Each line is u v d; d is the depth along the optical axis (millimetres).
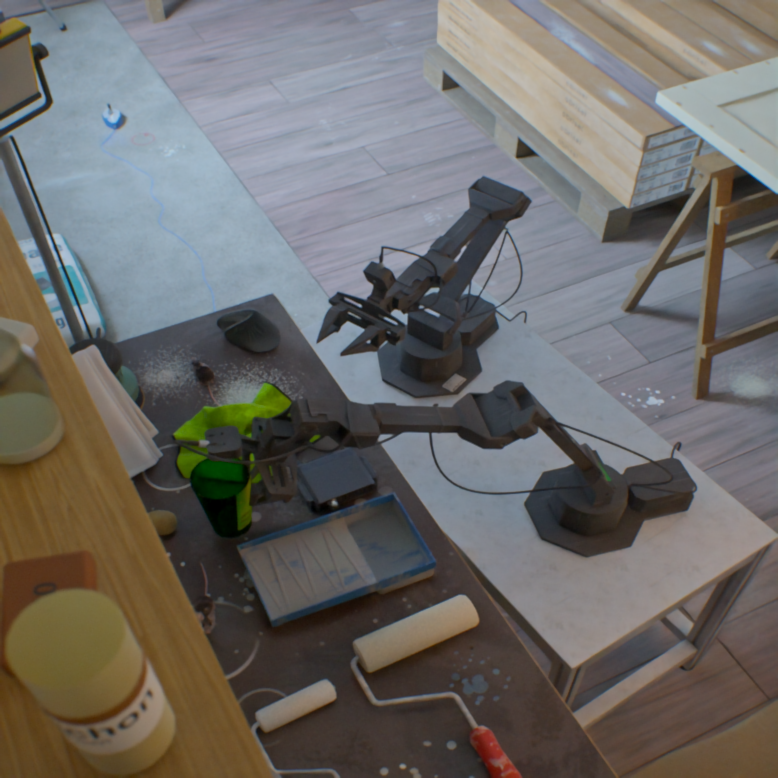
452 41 3744
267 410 1718
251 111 3802
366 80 3941
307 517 1617
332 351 2105
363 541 1582
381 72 3980
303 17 4283
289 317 1929
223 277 3189
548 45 3290
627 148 3038
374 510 1604
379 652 1405
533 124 3462
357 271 3184
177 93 3892
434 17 4272
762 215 3353
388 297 1742
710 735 2162
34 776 701
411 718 1390
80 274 3066
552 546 1776
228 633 1480
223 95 3879
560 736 1371
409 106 3815
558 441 1578
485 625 1484
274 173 3537
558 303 3076
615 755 2135
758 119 2421
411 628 1425
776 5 3791
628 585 1722
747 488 2600
